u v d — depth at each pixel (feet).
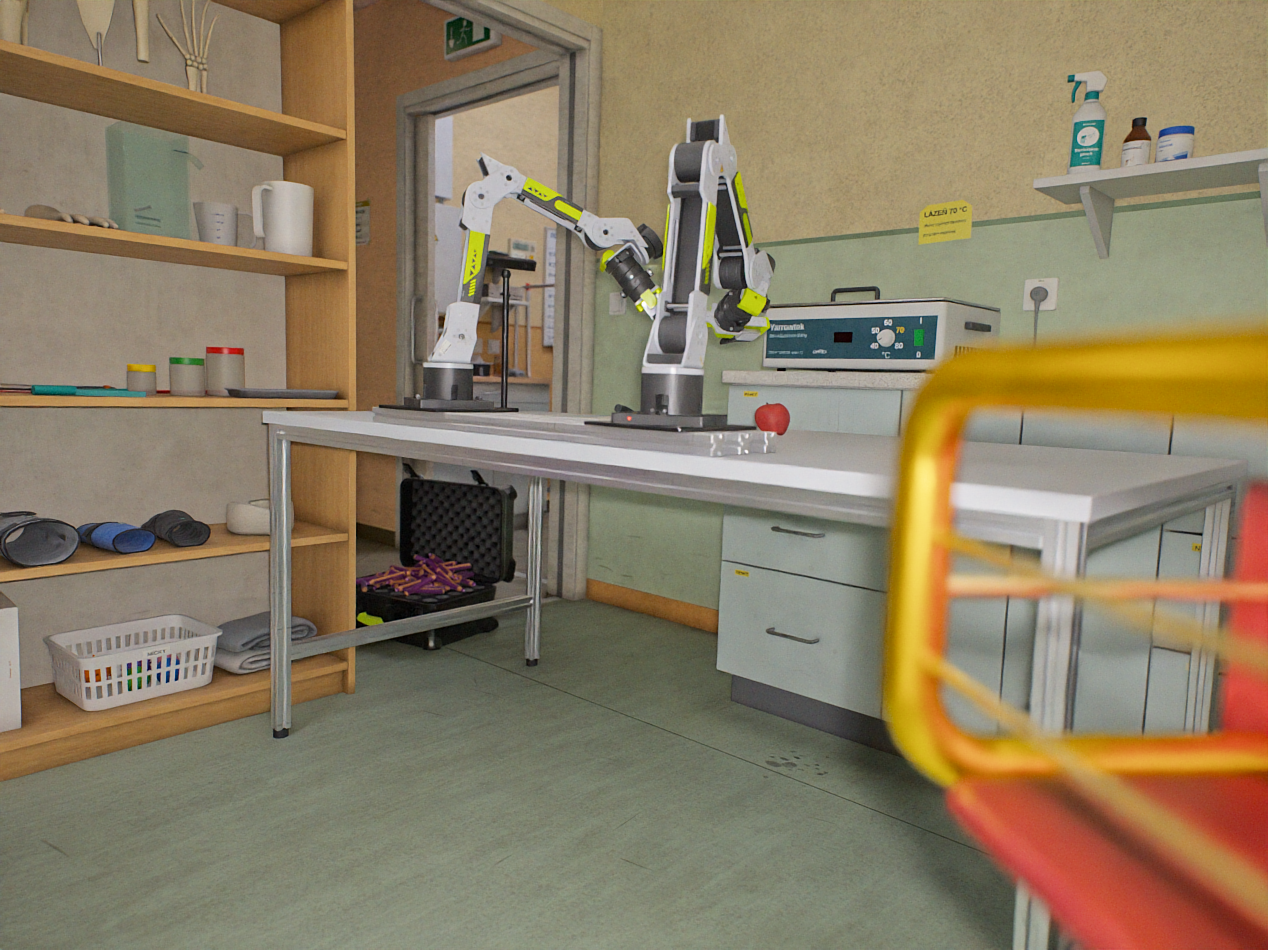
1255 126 6.663
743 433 4.133
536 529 8.696
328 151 7.627
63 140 6.937
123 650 7.410
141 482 7.552
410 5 13.524
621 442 4.328
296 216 7.366
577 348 11.187
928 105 8.264
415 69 13.539
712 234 4.443
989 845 1.107
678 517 10.546
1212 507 4.916
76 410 7.159
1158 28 7.038
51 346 6.998
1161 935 0.898
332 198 7.631
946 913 4.956
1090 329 7.449
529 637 8.819
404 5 13.626
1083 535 3.015
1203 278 6.913
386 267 14.380
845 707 7.030
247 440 8.163
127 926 4.631
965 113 8.044
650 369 4.315
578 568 11.492
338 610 7.960
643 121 10.574
